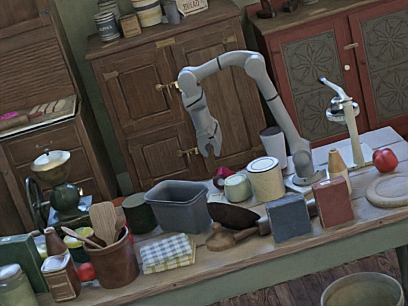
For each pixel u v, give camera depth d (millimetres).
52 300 2276
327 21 4061
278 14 4281
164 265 2239
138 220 2487
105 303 2188
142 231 2504
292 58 4121
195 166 4198
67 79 4137
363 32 4113
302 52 4115
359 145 2485
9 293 2174
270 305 3267
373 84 4235
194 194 2444
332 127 4305
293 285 3358
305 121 4271
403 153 2527
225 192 2543
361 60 4166
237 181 2524
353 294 2801
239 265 2194
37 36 4023
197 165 4197
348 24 4100
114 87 3972
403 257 2896
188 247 2239
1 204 4026
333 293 2764
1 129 3865
